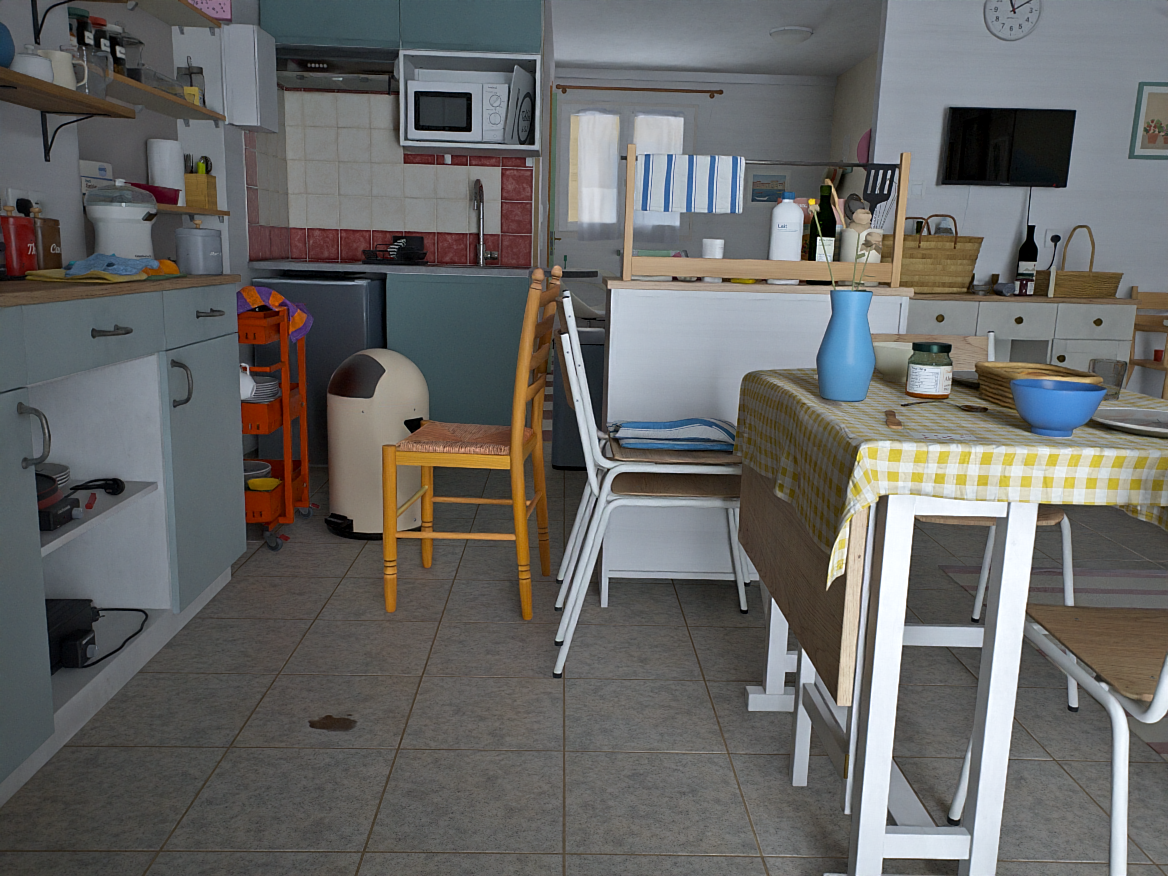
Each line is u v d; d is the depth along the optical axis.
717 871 1.594
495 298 4.216
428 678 2.263
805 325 2.613
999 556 1.415
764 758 1.951
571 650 2.442
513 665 2.346
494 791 1.805
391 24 4.236
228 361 2.668
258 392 3.230
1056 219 4.401
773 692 2.143
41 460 1.666
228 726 2.018
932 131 4.314
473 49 4.279
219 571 2.638
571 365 2.184
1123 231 4.418
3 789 1.725
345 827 1.683
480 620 2.620
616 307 2.580
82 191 2.764
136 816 1.701
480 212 4.665
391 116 4.689
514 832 1.682
